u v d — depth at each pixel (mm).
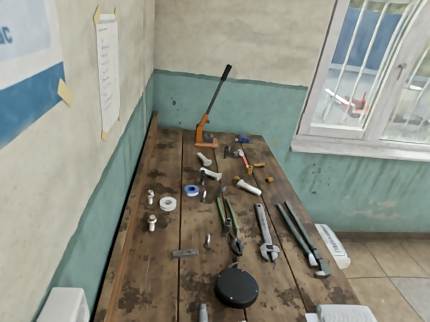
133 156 857
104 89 480
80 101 370
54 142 298
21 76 221
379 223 2045
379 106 1624
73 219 371
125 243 639
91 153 434
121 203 712
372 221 2025
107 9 459
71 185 357
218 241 774
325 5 1232
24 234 244
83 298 310
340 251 1615
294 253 772
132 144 824
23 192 239
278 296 645
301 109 1499
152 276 650
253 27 1260
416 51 1479
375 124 1688
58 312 282
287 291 660
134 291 610
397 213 2007
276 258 736
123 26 596
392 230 2105
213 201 930
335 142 1746
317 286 683
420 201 1964
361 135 1721
